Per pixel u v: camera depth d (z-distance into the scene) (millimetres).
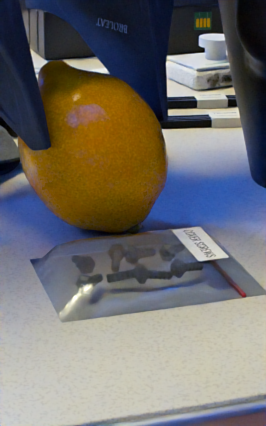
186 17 800
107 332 378
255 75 487
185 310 395
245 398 336
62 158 434
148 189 446
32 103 423
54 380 345
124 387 341
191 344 369
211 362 357
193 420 326
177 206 498
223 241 458
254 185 527
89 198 438
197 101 660
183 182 530
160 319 388
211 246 421
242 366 354
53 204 448
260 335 375
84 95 438
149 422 323
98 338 373
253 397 336
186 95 693
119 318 388
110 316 390
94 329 380
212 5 802
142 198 446
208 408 331
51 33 782
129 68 481
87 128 433
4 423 320
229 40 498
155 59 466
